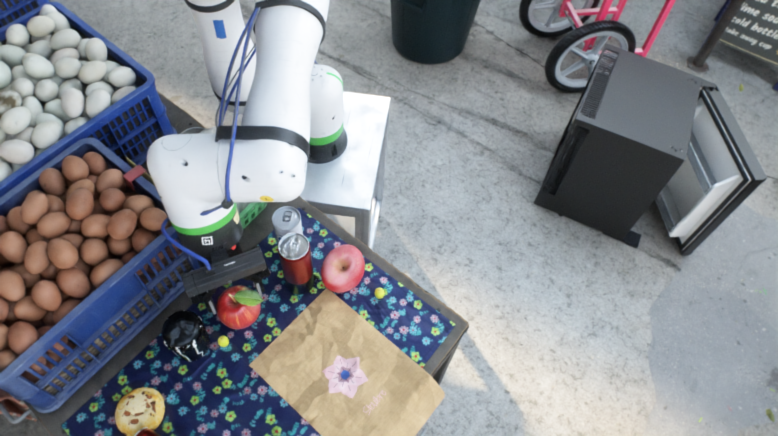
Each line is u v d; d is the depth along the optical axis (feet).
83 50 3.932
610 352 6.049
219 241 2.878
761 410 5.710
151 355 3.347
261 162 2.529
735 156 5.601
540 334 6.148
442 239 6.791
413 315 3.531
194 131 4.191
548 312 6.296
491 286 6.457
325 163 4.841
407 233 6.826
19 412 3.648
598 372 5.923
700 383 5.857
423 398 3.267
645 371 5.935
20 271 2.967
